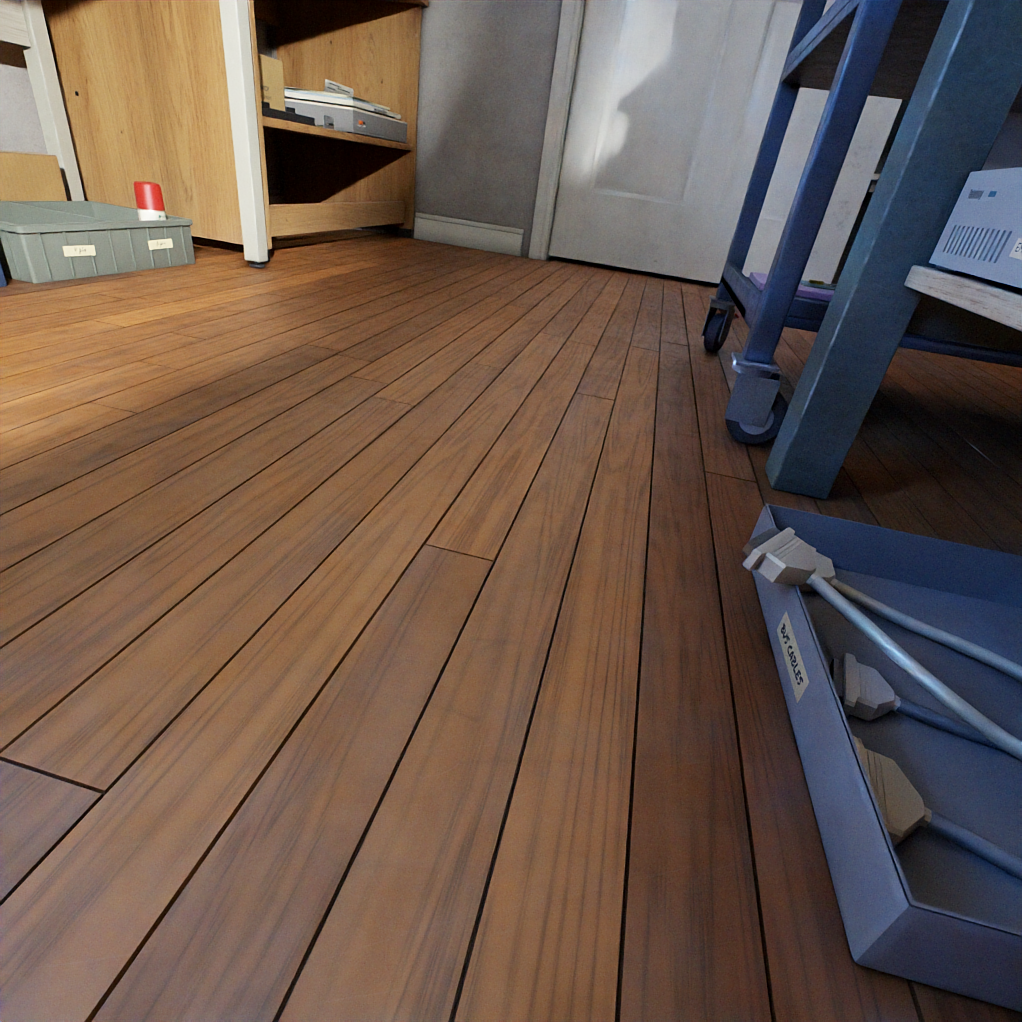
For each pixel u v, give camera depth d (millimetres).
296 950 227
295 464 564
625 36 1839
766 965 244
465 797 290
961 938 223
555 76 1891
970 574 497
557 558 483
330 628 379
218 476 526
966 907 271
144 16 1240
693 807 302
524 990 225
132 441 562
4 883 233
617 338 1211
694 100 1873
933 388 1186
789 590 405
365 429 656
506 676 363
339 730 314
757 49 1777
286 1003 215
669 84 1868
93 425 580
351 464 579
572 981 229
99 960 216
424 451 626
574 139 1997
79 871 240
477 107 1996
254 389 716
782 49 1765
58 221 1146
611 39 1846
